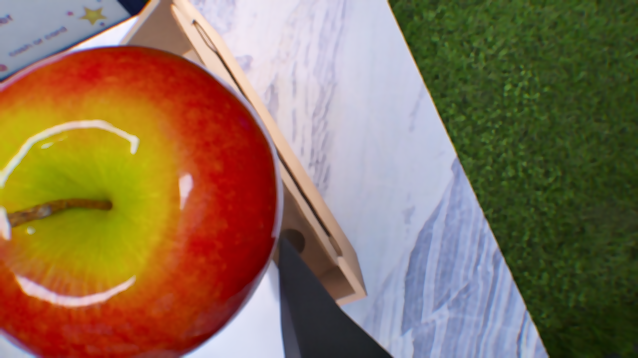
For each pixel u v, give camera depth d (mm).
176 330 100
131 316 95
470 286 460
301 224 428
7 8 952
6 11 957
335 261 290
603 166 1336
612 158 1330
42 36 1050
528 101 1332
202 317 103
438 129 453
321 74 453
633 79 1306
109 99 96
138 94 97
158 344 101
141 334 97
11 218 90
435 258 460
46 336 97
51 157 96
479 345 463
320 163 458
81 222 103
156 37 360
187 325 102
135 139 96
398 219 459
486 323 462
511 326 461
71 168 99
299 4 450
